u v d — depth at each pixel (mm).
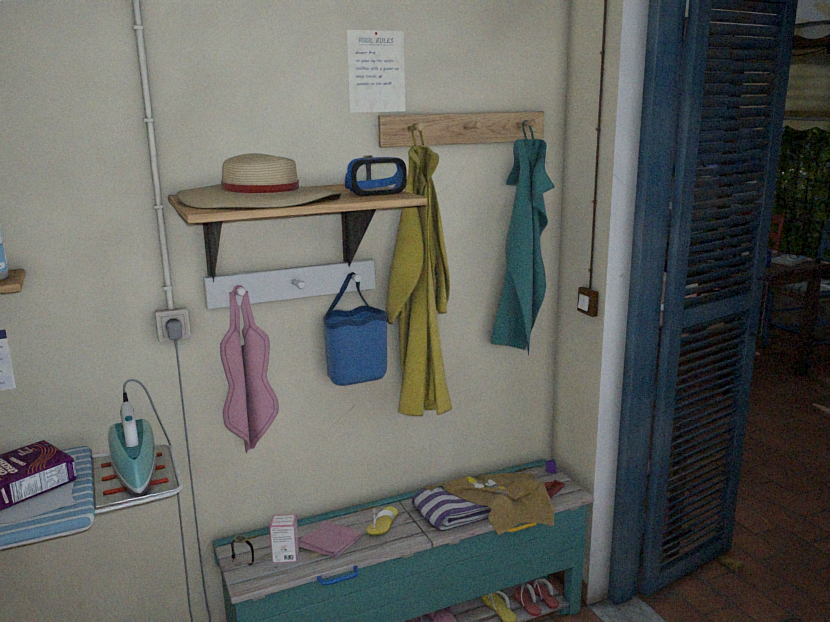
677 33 2130
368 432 2370
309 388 2244
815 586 2711
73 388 1957
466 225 2328
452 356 2430
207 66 1894
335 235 2154
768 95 2421
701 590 2698
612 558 2602
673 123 2206
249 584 2028
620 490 2509
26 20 1707
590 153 2281
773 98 2407
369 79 2075
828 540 2988
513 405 2588
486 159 2298
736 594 2674
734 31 2228
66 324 1910
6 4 1684
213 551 2248
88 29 1764
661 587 2688
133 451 1786
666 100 2154
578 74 2286
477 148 2275
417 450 2467
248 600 2020
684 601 2641
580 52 2263
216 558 2222
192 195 1764
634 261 2294
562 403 2605
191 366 2075
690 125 2186
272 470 2262
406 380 2251
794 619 2543
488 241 2376
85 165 1835
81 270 1892
